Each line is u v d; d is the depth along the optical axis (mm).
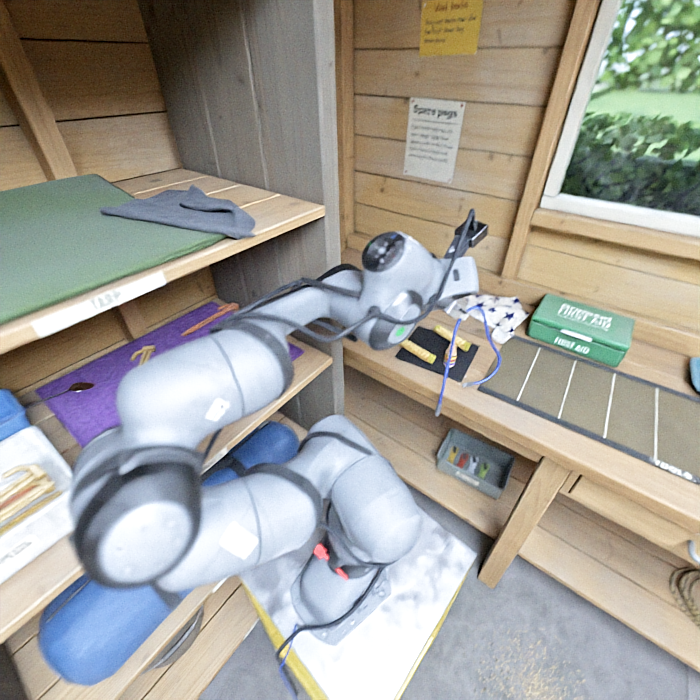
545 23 980
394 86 1301
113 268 471
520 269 1346
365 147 1489
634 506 805
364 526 502
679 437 836
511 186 1227
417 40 1186
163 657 972
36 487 629
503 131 1164
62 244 541
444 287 575
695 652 1043
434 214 1448
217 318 1079
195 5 663
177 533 321
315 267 816
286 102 645
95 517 296
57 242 547
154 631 818
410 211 1507
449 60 1158
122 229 584
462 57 1133
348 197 1610
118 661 722
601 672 1166
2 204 639
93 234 570
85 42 771
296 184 727
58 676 758
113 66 822
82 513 307
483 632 1249
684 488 739
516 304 1282
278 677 1157
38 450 677
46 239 556
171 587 391
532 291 1259
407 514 504
